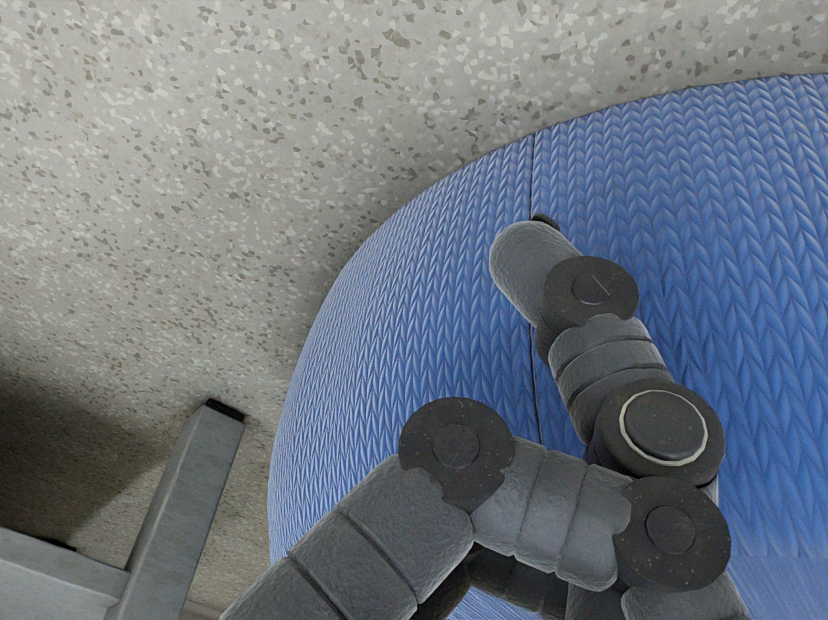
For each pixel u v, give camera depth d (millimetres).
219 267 427
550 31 280
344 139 337
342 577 120
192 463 515
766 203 228
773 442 197
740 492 201
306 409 336
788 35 266
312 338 379
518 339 246
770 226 222
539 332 188
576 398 165
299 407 343
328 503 296
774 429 198
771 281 212
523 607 156
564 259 184
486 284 266
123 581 460
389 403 271
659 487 129
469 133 323
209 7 296
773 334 205
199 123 344
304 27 296
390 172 349
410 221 338
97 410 602
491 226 285
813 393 197
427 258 299
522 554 132
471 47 291
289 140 343
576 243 254
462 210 305
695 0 262
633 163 264
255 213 386
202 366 519
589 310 172
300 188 366
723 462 202
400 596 123
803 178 232
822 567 205
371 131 331
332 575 121
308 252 404
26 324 513
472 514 133
